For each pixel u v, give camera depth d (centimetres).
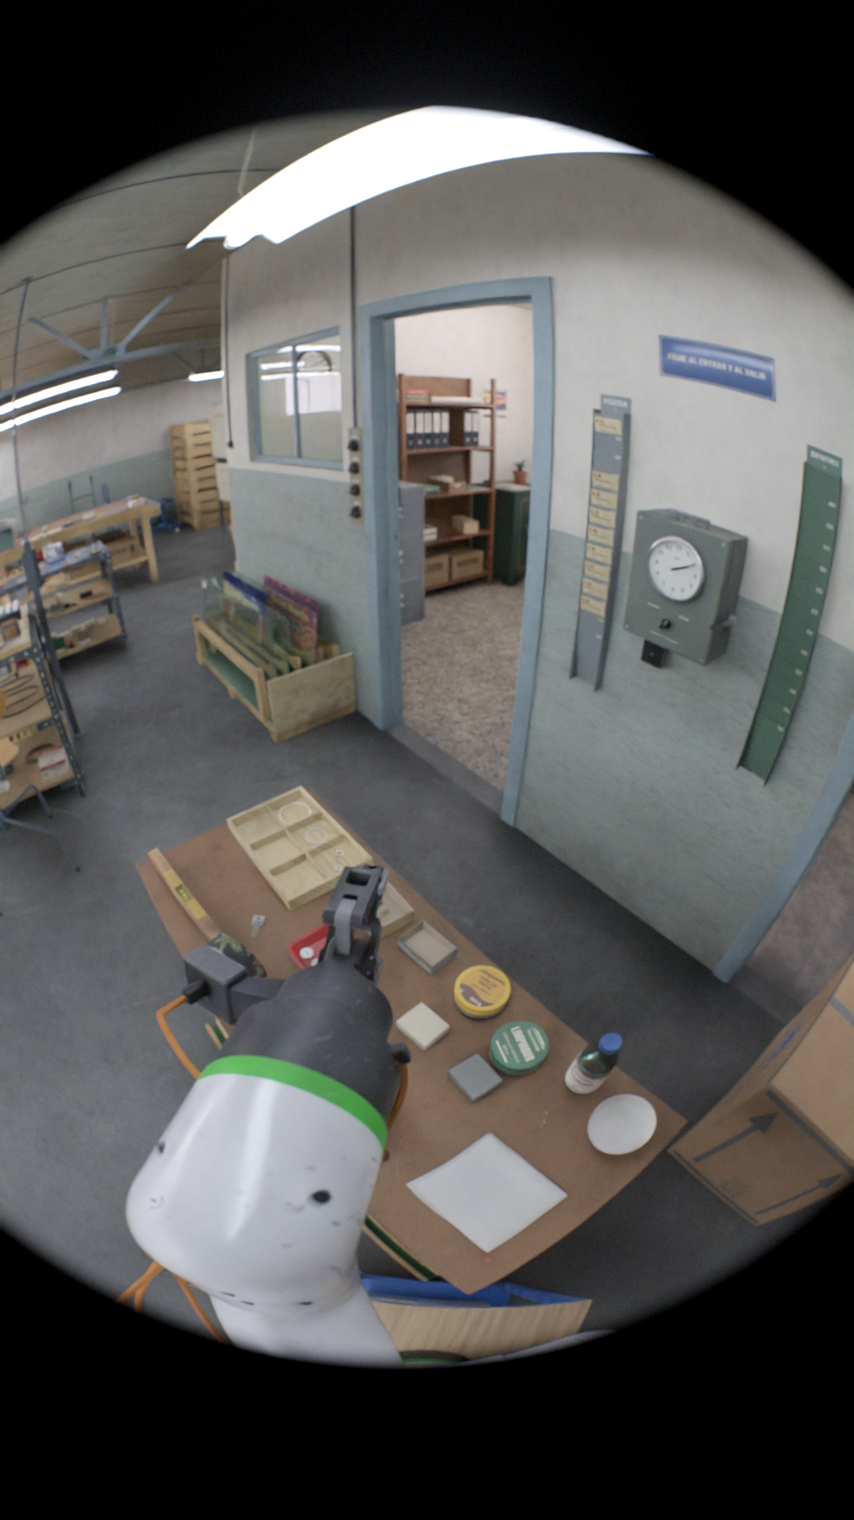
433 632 393.9
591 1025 154.6
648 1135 58.4
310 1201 15.6
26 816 235.8
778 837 131.1
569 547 159.3
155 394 626.8
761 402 88.8
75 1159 101.8
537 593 176.0
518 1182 56.7
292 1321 12.3
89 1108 121.2
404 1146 63.9
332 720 302.7
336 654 299.7
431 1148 63.5
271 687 267.2
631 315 102.6
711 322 85.5
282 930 98.4
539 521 163.0
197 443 641.2
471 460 438.5
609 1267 75.7
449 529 457.9
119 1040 146.3
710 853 154.3
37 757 252.3
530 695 196.8
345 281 176.6
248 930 98.1
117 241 139.5
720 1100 119.2
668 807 163.7
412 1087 72.6
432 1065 75.9
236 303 250.2
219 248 211.1
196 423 692.4
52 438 562.8
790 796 124.6
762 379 84.5
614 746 174.6
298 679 275.0
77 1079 129.6
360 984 31.5
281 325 225.9
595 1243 86.3
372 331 181.6
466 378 395.8
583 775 190.8
